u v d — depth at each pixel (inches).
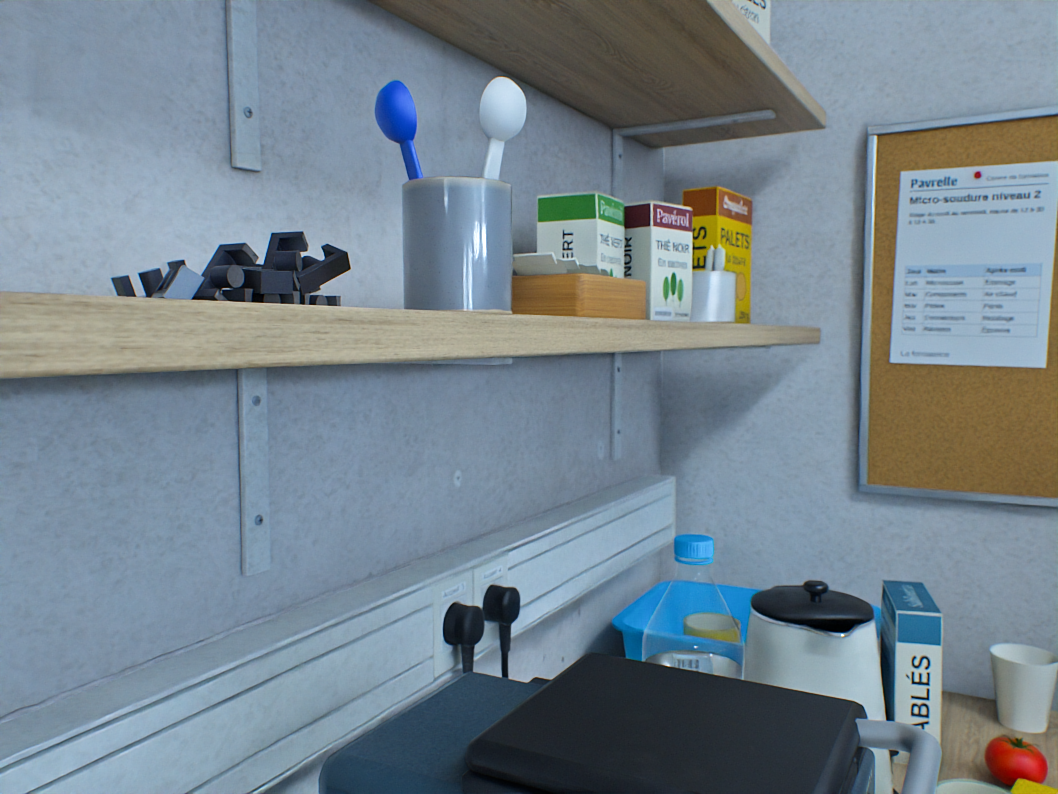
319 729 26.81
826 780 15.30
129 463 23.06
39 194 20.80
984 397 48.80
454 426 36.36
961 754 41.71
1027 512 48.55
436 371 35.11
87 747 20.12
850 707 18.17
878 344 51.13
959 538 50.17
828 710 18.02
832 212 52.25
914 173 49.72
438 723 19.80
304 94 28.25
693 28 33.50
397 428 32.98
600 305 26.97
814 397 53.35
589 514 43.70
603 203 33.12
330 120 29.33
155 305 11.44
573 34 34.07
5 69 20.08
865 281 51.03
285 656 25.44
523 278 26.90
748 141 54.27
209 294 16.72
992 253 48.18
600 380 49.15
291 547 28.31
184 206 24.33
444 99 35.06
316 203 28.85
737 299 47.63
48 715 20.66
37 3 20.68
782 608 34.74
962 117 48.30
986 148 48.07
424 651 31.51
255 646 25.01
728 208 46.00
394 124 21.92
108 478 22.55
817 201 52.60
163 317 11.55
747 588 53.04
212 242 25.19
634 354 53.45
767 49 38.05
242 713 24.09
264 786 24.99
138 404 23.24
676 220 36.18
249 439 26.24
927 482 50.38
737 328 35.44
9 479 20.38
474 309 22.07
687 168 56.13
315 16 28.60
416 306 22.34
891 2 50.17
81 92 21.65
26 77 20.49
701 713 17.85
